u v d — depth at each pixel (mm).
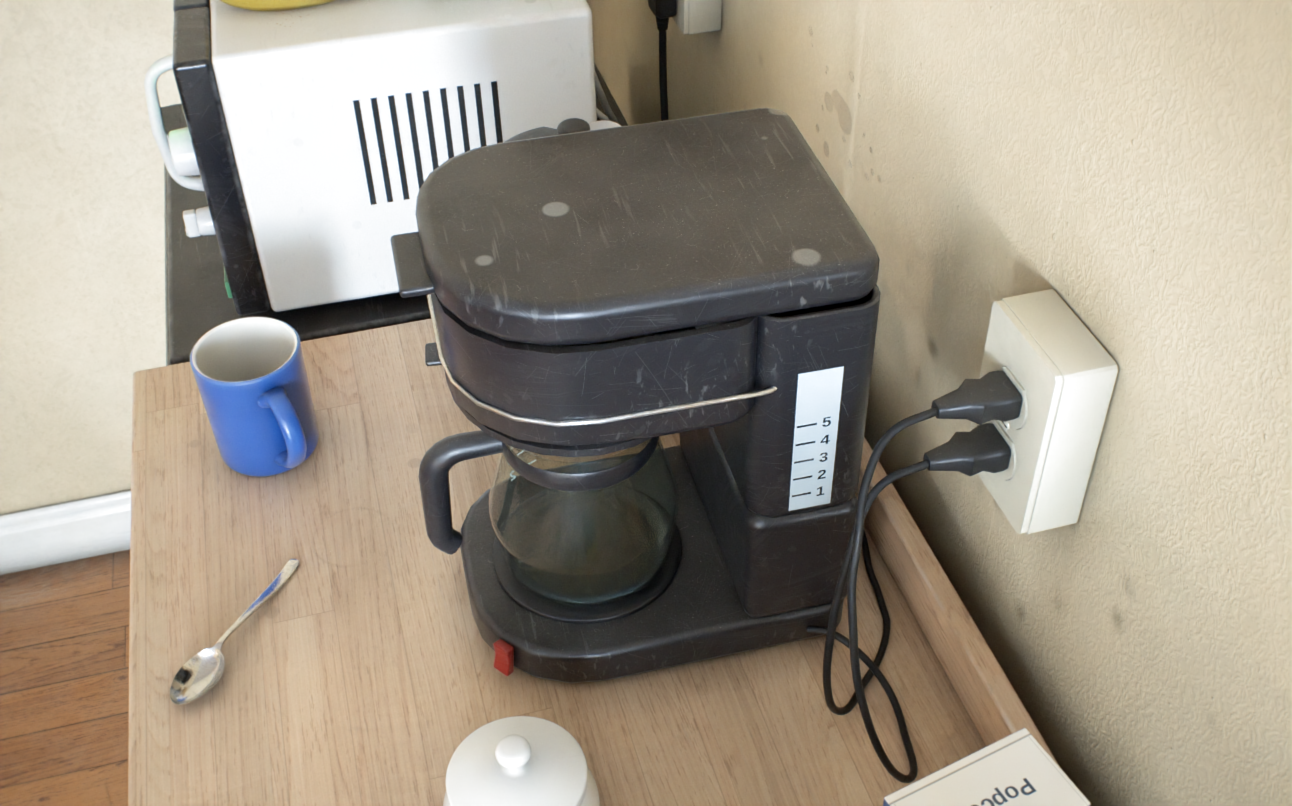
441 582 943
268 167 1100
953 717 853
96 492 2083
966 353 863
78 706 1918
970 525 907
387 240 1174
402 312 1212
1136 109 630
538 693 870
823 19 990
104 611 2052
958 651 848
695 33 1231
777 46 1098
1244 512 608
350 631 910
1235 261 580
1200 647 663
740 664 886
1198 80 581
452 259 706
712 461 883
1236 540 618
